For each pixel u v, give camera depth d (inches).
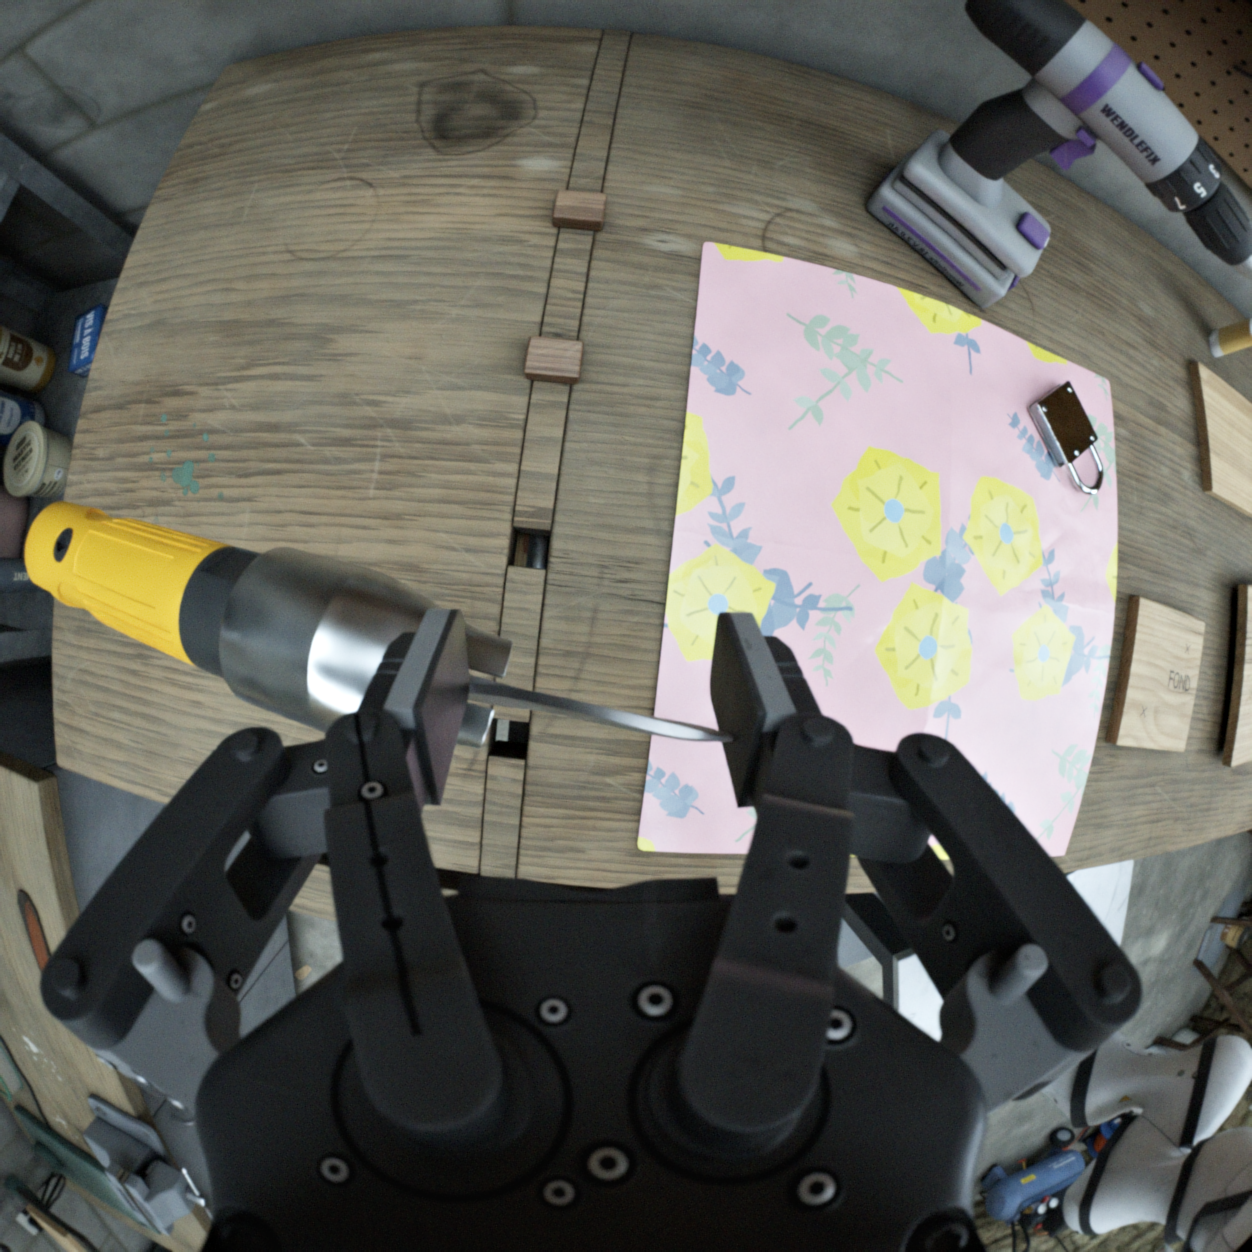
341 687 5.63
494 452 13.74
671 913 2.58
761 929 2.24
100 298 26.30
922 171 11.27
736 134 13.64
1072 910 2.29
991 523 14.40
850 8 10.59
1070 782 14.95
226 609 5.65
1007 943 2.39
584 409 13.81
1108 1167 9.72
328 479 13.54
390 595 6.04
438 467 13.68
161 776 13.56
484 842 14.12
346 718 3.63
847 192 13.89
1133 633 14.53
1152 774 15.34
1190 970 56.95
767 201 13.79
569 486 13.87
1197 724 15.44
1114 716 14.86
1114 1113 12.68
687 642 14.10
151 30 8.89
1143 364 14.69
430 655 4.37
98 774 13.42
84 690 13.30
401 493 13.66
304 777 3.42
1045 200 14.24
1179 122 4.64
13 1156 13.33
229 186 12.84
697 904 2.63
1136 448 14.76
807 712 4.14
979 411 14.31
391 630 5.87
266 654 5.56
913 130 13.89
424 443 13.64
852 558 14.24
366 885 2.35
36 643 22.13
